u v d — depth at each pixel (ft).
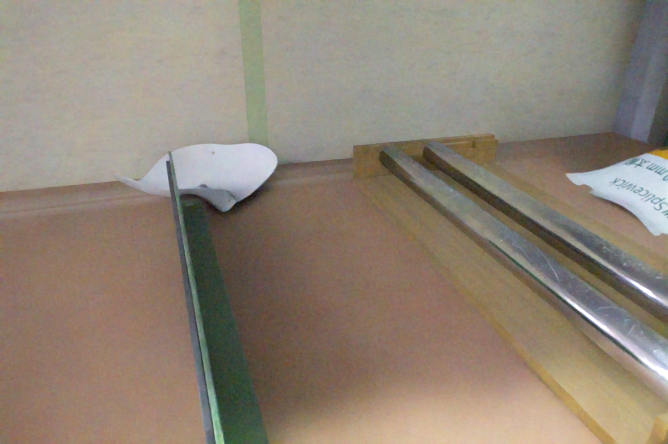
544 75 2.693
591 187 2.070
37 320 1.259
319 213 1.836
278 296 1.355
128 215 1.816
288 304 1.322
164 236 1.669
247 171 2.082
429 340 1.192
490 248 1.347
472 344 1.179
